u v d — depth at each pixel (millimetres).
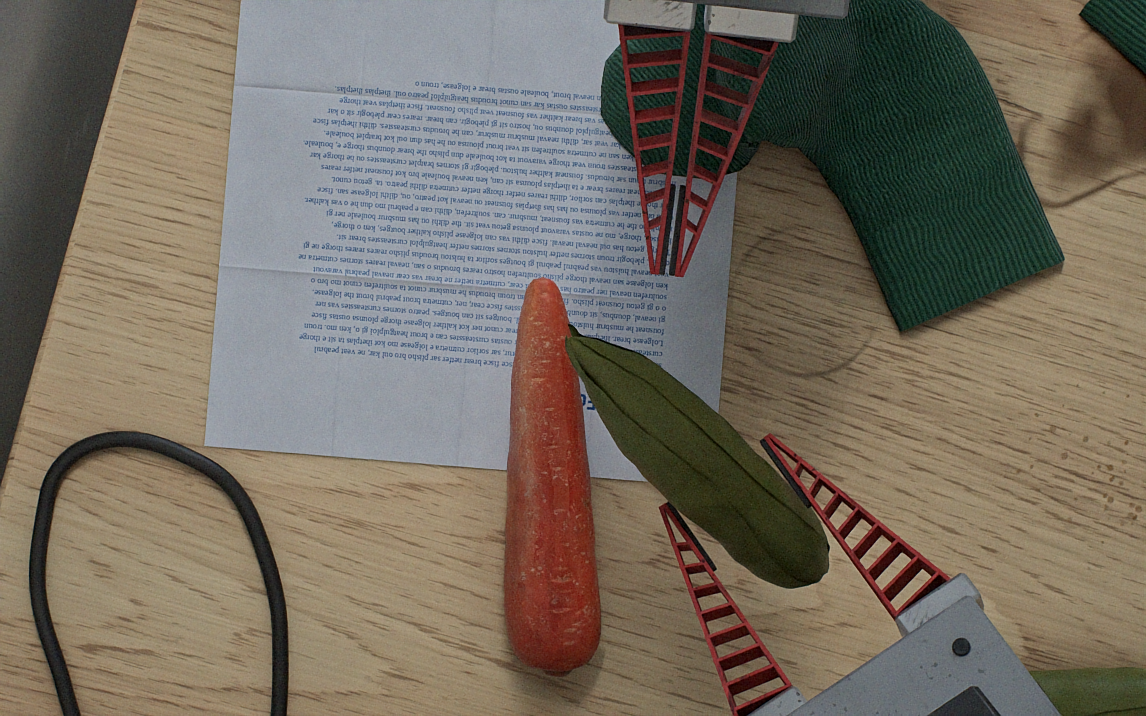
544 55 1157
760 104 1109
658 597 1154
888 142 1149
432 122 1157
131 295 1156
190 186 1157
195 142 1158
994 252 1148
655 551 1154
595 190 1156
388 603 1154
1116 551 1154
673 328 1155
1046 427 1155
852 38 1146
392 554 1154
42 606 1148
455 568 1154
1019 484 1155
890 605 986
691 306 1155
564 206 1156
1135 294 1156
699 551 1018
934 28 1149
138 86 1158
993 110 1149
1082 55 1158
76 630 1154
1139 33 1150
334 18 1158
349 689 1153
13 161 1155
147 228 1157
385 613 1154
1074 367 1155
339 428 1155
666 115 931
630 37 918
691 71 1149
